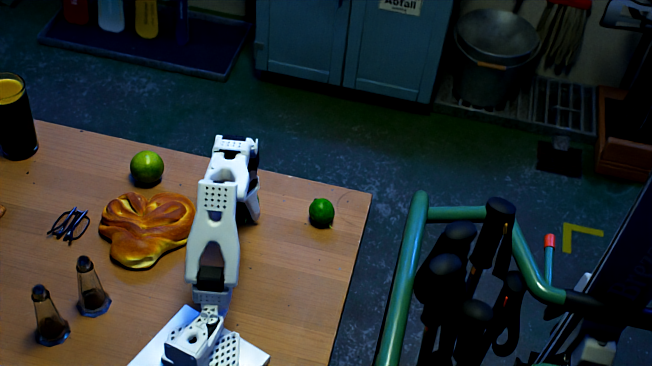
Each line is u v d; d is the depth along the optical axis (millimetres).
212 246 1246
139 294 1173
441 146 2570
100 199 1296
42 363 1083
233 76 2734
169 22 2903
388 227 2311
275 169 2439
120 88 2645
